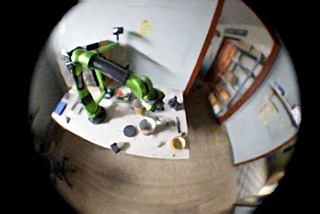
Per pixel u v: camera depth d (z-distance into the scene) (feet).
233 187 2.244
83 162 2.137
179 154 1.565
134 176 2.647
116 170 2.593
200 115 5.785
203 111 6.133
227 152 4.041
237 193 1.807
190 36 1.615
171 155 1.528
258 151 1.956
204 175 3.044
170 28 1.485
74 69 0.500
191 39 1.683
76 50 0.349
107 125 1.632
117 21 1.151
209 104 6.914
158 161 3.355
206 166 3.399
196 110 6.039
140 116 2.001
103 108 1.723
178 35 1.636
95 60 0.478
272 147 1.127
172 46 1.921
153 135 1.753
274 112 1.435
